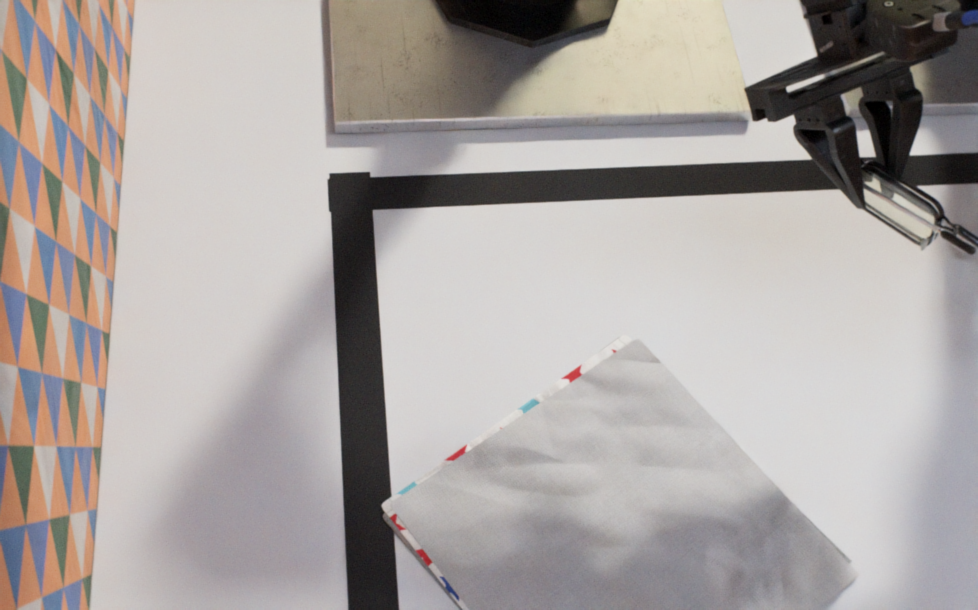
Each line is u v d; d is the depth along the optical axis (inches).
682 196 43.87
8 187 27.98
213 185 42.51
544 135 44.92
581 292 41.28
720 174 44.55
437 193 43.07
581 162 44.36
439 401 38.60
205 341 39.12
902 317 41.74
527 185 43.58
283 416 37.90
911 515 37.73
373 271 41.07
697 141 45.34
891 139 35.48
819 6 34.19
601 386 39.21
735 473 37.90
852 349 40.88
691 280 41.90
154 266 40.52
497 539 36.11
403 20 46.69
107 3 41.42
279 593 34.86
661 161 44.68
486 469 37.31
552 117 44.68
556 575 35.65
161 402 37.83
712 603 35.56
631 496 37.20
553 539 36.25
